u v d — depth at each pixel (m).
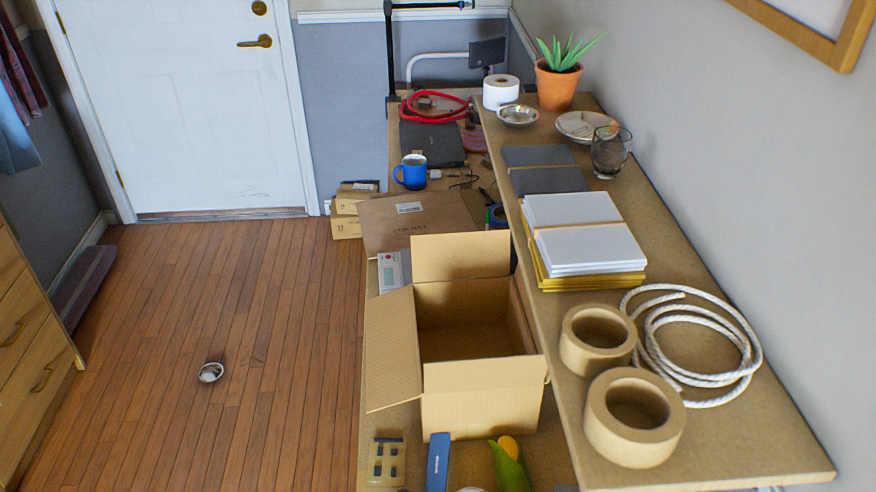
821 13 0.656
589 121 1.345
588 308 0.818
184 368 2.332
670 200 1.091
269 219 3.142
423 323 1.347
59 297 2.555
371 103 2.803
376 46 2.636
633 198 1.124
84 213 2.909
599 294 0.912
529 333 1.150
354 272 2.790
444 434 1.109
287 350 2.405
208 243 2.980
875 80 0.594
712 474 0.669
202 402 2.201
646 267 0.962
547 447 1.124
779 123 0.757
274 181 3.036
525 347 1.177
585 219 0.991
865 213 0.617
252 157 2.946
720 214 0.916
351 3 2.515
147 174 2.973
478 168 2.032
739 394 0.758
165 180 2.996
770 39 0.766
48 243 2.601
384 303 1.261
